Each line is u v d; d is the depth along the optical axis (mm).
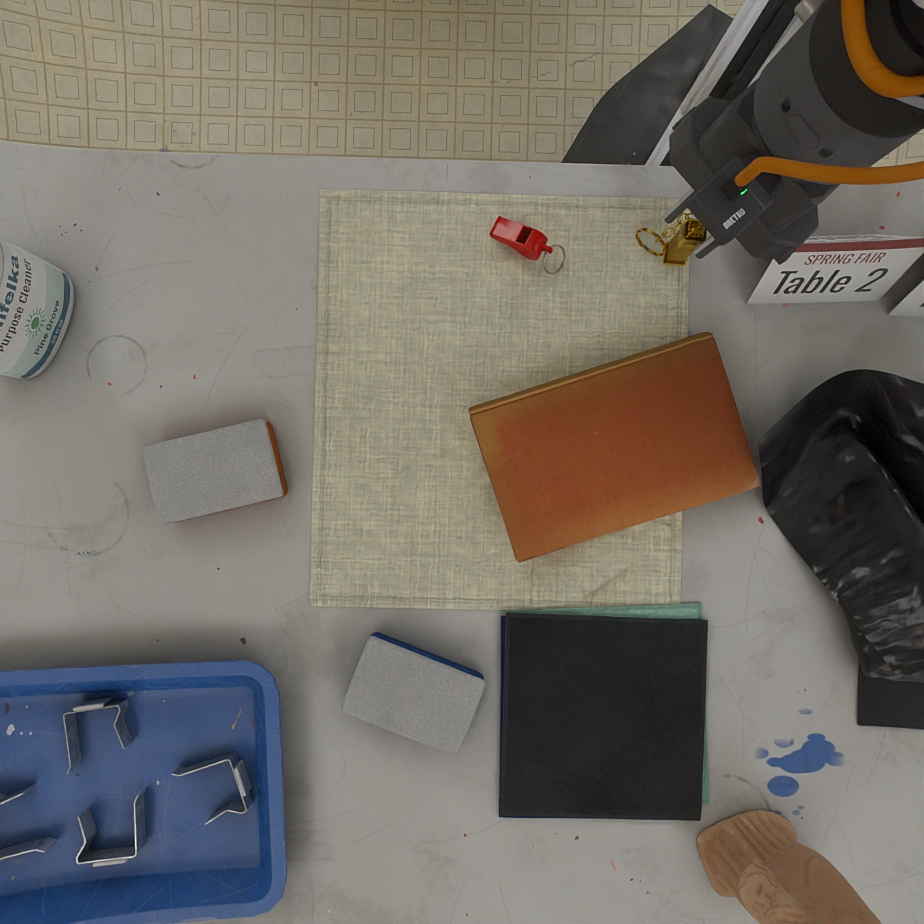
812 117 370
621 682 599
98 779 602
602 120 1170
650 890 606
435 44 1341
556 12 1341
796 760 605
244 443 577
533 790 599
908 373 606
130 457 606
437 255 605
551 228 605
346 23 1341
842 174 328
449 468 605
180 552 606
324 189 605
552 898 606
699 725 599
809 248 541
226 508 577
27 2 1341
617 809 599
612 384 579
